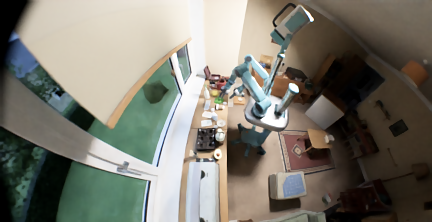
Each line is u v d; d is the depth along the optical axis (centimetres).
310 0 95.8
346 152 232.1
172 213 54.4
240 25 98.0
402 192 90.1
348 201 154.3
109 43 10.7
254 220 121.3
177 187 65.9
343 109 201.9
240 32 105.8
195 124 101.9
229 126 200.5
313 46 179.3
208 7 74.3
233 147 178.8
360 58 172.1
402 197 86.2
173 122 89.7
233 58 137.2
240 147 181.6
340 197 158.1
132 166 37.5
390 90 133.8
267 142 198.5
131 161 37.3
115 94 17.1
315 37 160.9
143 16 17.0
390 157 135.8
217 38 108.8
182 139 88.1
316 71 237.9
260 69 93.0
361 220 90.9
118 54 14.6
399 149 116.8
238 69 64.9
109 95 15.1
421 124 71.2
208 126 104.0
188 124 97.9
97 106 12.0
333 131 265.8
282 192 119.5
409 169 87.8
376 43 91.5
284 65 225.4
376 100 173.7
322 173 183.3
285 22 42.1
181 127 94.3
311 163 191.3
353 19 77.7
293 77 211.8
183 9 37.8
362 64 186.5
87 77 8.1
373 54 152.4
